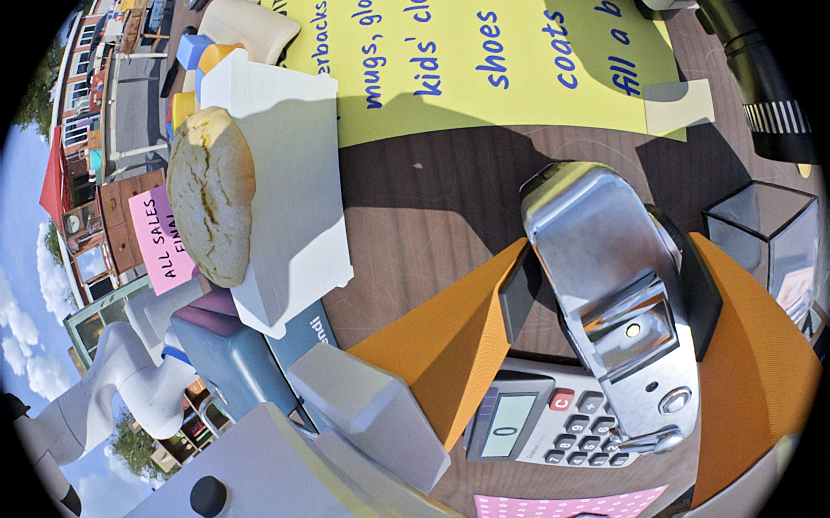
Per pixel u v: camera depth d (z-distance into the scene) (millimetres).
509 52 87
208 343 136
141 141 1986
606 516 177
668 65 52
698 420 97
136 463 9992
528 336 140
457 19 88
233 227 80
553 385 129
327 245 145
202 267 96
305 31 115
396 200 141
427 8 89
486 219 126
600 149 90
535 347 141
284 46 114
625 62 65
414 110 117
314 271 137
